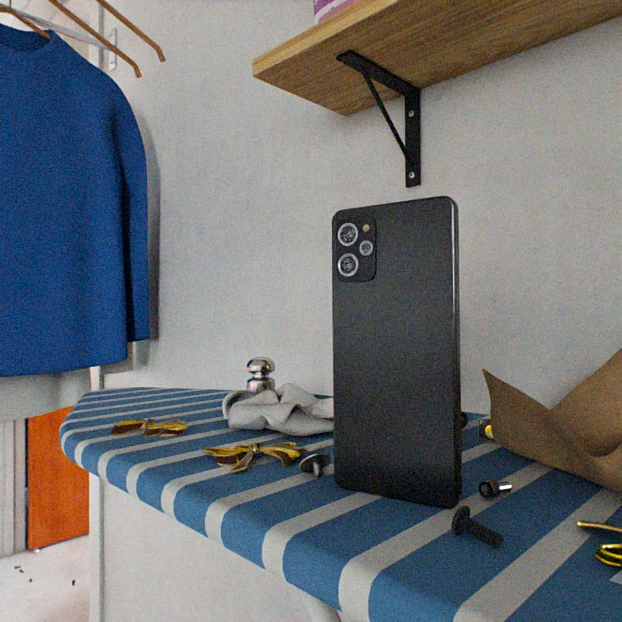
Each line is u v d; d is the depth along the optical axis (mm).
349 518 258
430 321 273
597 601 181
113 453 387
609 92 530
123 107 1106
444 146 660
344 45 573
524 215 589
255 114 922
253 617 916
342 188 779
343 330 301
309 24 830
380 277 289
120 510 1272
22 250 948
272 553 239
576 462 306
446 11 511
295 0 853
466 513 238
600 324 534
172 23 1119
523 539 232
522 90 592
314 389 816
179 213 1094
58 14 1788
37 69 971
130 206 1136
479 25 536
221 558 983
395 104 713
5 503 2159
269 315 892
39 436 2224
